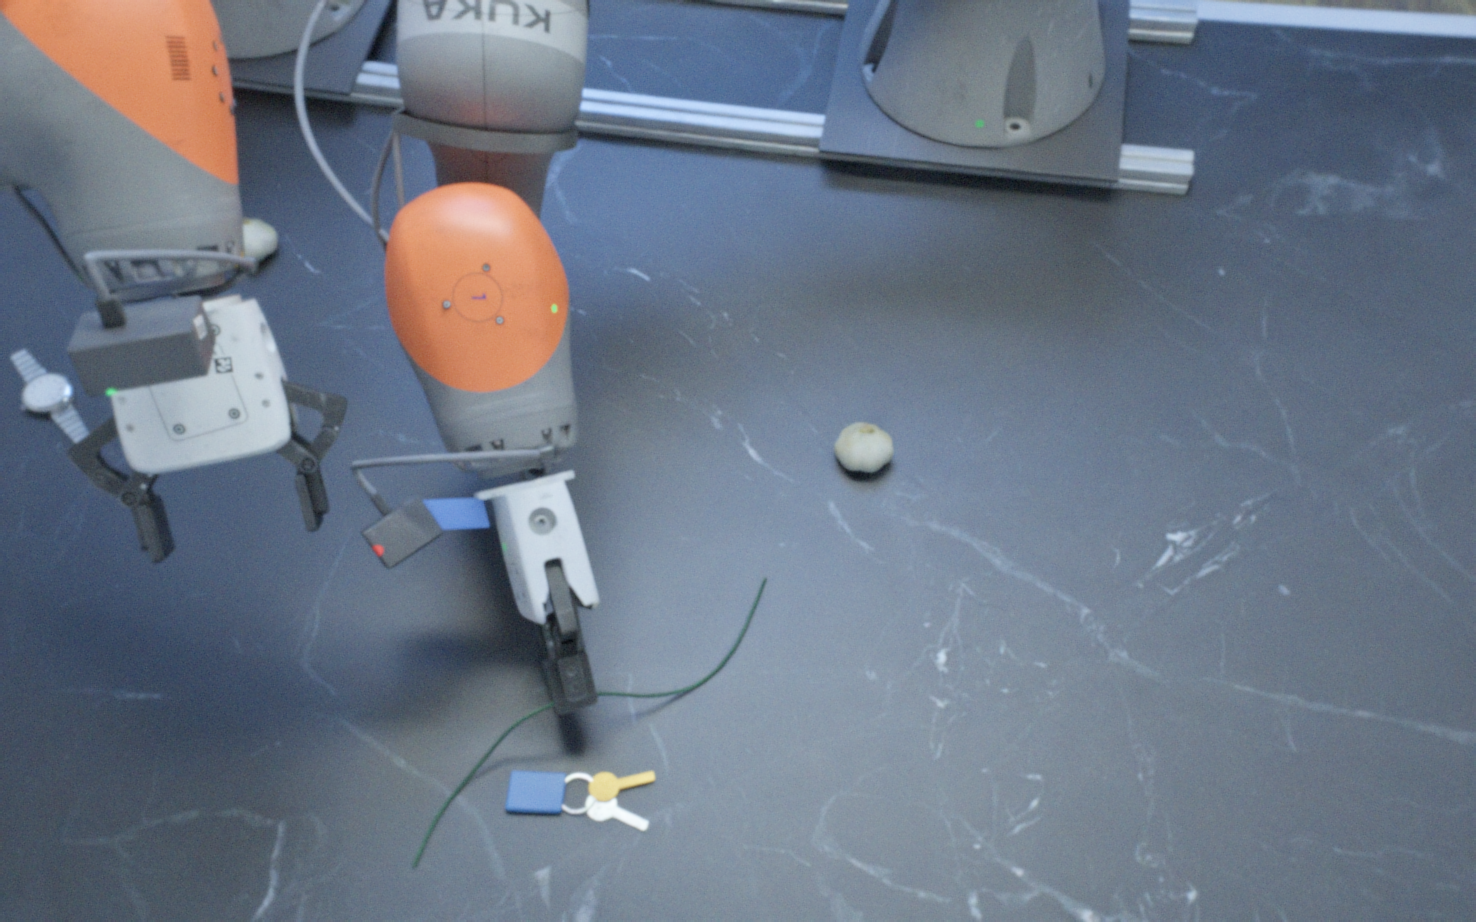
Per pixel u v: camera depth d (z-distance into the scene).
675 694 1.118
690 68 1.506
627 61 1.513
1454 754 1.085
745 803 1.070
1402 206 1.377
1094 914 1.024
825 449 1.241
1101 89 1.423
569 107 1.053
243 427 0.936
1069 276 1.342
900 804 1.068
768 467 1.232
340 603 1.169
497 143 1.039
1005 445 1.240
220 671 1.139
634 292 1.342
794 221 1.387
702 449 1.244
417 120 1.045
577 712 1.112
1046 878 1.038
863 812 1.065
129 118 0.858
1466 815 1.061
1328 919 1.022
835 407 1.265
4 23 0.847
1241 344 1.294
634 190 1.413
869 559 1.181
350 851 1.058
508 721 1.109
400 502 1.220
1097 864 1.043
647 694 1.100
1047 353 1.293
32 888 1.052
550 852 1.054
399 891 1.042
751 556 1.184
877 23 1.405
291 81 1.450
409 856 1.055
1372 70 1.476
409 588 1.175
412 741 1.103
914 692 1.116
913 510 1.206
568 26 1.033
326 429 0.957
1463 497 1.204
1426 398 1.258
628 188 1.415
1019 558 1.179
